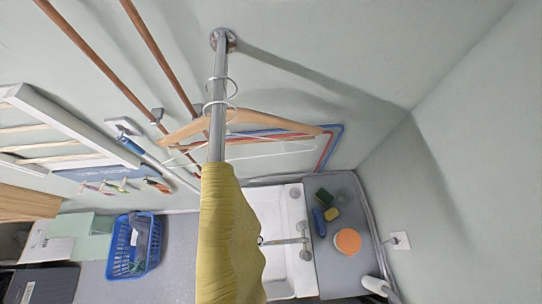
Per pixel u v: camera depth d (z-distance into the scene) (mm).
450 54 443
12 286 1212
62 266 1737
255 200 1364
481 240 445
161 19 329
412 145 661
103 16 313
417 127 630
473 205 460
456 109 486
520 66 345
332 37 389
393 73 489
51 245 1486
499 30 372
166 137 464
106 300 1614
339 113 635
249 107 572
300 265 951
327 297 886
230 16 337
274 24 357
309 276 928
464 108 464
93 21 318
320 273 932
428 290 624
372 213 980
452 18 363
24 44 337
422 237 642
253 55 415
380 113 652
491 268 424
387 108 628
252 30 364
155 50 329
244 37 375
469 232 474
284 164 1002
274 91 521
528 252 354
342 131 702
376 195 929
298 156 925
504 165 388
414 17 358
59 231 1405
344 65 457
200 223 215
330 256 963
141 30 295
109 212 1751
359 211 1055
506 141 381
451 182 519
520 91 349
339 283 910
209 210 217
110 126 564
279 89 515
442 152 541
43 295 1388
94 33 336
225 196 231
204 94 508
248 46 394
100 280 1683
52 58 369
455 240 516
